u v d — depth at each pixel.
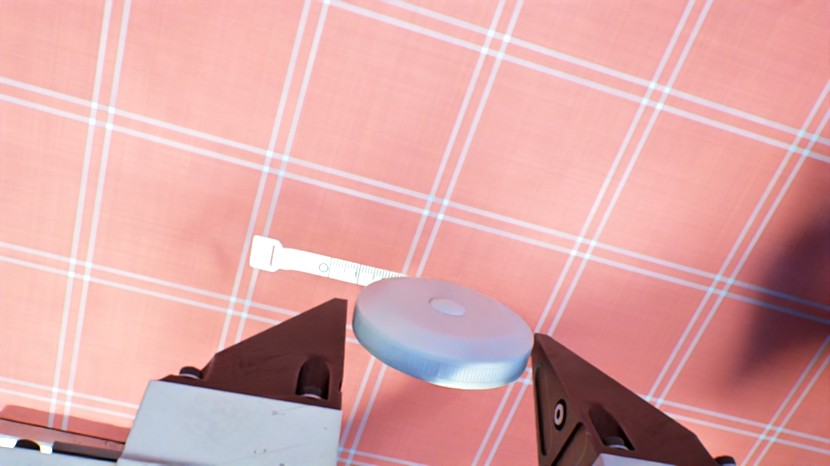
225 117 0.328
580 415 0.180
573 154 0.344
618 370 0.402
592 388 0.196
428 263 0.366
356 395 0.401
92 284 0.363
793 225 0.367
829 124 0.343
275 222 0.352
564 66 0.325
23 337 0.374
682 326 0.391
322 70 0.321
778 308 0.389
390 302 0.210
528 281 0.374
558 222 0.360
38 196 0.340
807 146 0.348
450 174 0.345
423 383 0.400
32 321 0.370
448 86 0.326
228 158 0.337
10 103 0.321
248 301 0.371
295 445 0.150
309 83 0.323
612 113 0.336
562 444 0.186
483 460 0.427
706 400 0.415
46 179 0.337
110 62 0.315
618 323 0.388
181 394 0.154
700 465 0.169
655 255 0.371
